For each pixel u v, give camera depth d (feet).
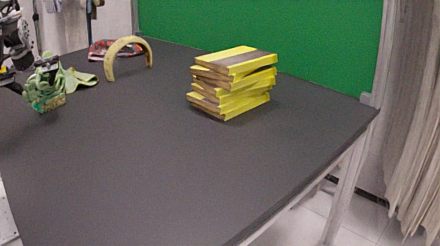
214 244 1.222
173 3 3.962
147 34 4.706
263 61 2.198
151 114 2.270
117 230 1.270
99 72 3.206
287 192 1.507
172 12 4.049
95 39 6.443
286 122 2.155
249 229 1.335
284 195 1.488
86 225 1.280
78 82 2.724
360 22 2.275
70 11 4.899
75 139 1.953
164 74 3.056
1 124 2.162
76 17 4.780
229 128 2.081
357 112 2.311
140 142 1.925
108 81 2.933
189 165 1.715
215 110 2.143
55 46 5.754
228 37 3.478
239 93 2.207
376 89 2.328
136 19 4.729
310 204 4.841
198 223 1.330
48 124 2.148
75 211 1.355
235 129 2.069
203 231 1.287
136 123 2.148
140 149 1.854
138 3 4.592
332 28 2.501
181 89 2.693
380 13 2.102
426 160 3.088
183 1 3.800
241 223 1.329
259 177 1.619
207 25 3.652
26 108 2.432
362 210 4.621
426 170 3.086
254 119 2.194
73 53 4.106
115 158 1.766
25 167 1.646
